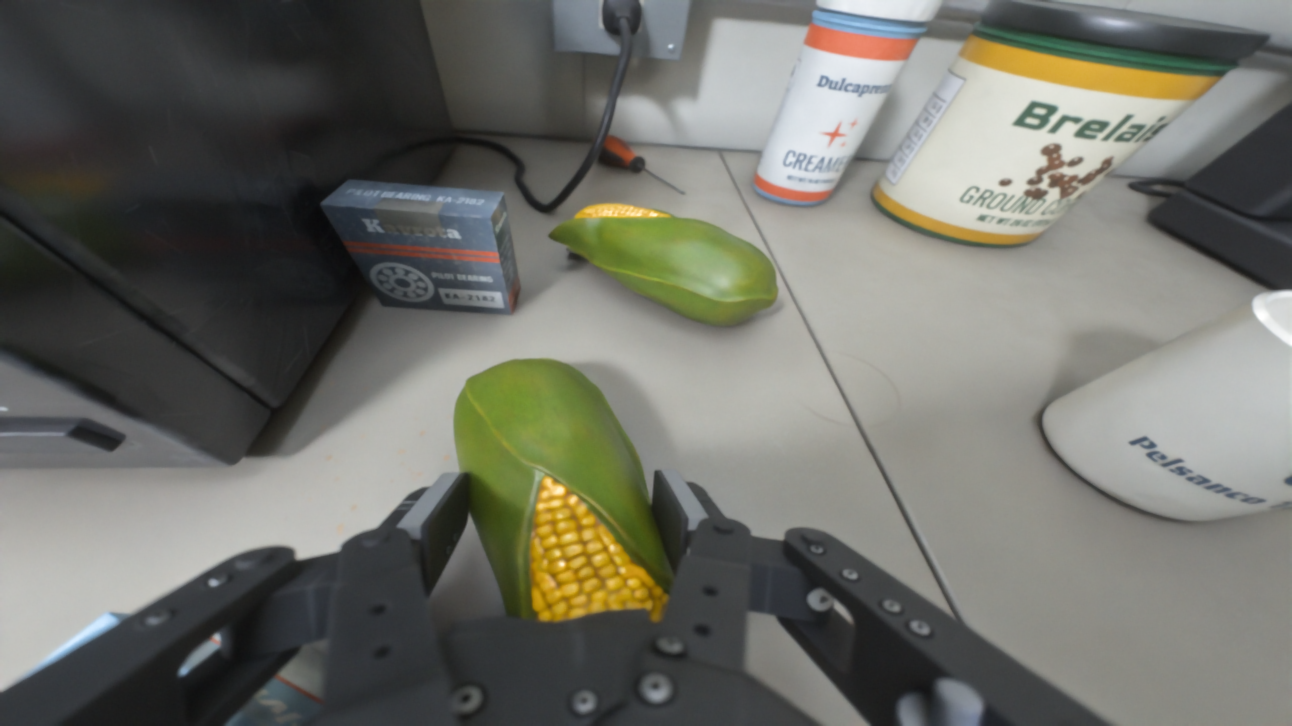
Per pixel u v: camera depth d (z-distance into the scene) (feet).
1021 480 0.651
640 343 0.796
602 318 0.837
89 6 0.350
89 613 0.441
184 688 0.228
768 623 0.486
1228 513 0.564
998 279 1.067
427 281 0.745
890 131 1.528
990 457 0.677
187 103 0.436
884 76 0.975
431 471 0.583
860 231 1.189
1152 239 1.312
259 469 0.565
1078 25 0.803
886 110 1.465
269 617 0.248
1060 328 0.941
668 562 0.389
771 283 0.734
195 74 0.444
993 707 0.173
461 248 0.679
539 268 0.938
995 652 0.203
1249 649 0.509
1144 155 1.647
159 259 0.412
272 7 0.546
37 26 0.318
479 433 0.443
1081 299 1.033
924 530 0.581
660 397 0.708
